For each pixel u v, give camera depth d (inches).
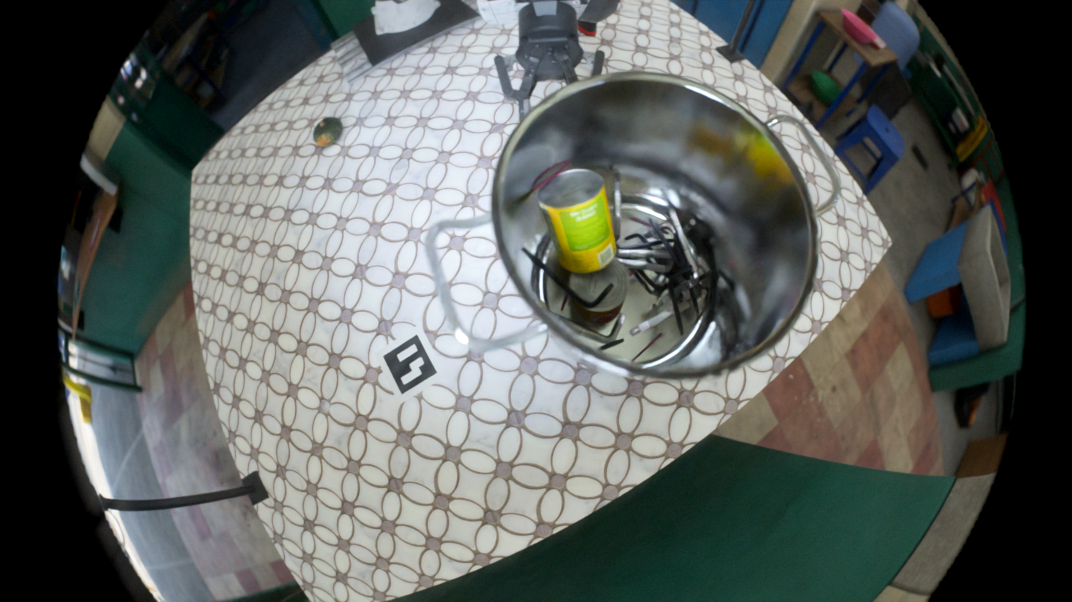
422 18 27.51
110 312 39.37
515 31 28.44
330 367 22.18
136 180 30.03
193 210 26.74
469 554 19.19
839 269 22.01
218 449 51.43
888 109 53.32
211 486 49.46
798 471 20.09
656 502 31.90
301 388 21.93
